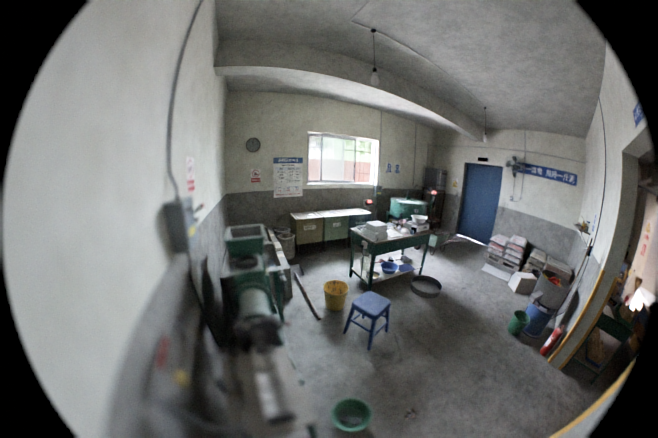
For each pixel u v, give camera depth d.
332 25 1.165
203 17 0.542
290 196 3.747
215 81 1.501
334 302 2.072
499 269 2.850
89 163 0.175
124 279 0.327
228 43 1.190
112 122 0.232
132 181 0.407
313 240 3.559
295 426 0.419
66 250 0.106
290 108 3.198
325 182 4.074
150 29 0.186
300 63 1.613
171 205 0.709
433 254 3.600
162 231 0.661
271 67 1.521
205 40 0.779
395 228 2.619
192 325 0.475
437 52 1.328
